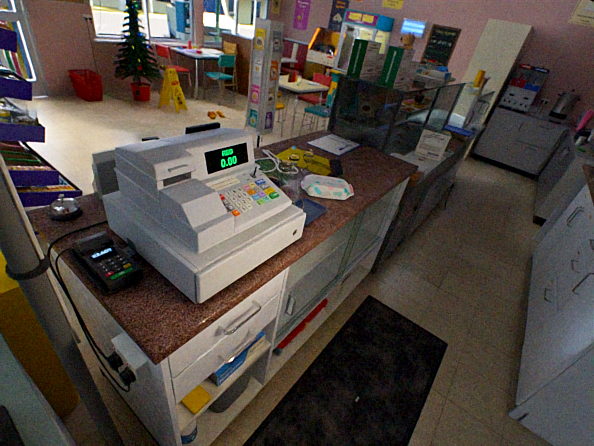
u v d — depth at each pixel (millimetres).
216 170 831
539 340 1740
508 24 4236
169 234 746
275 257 916
